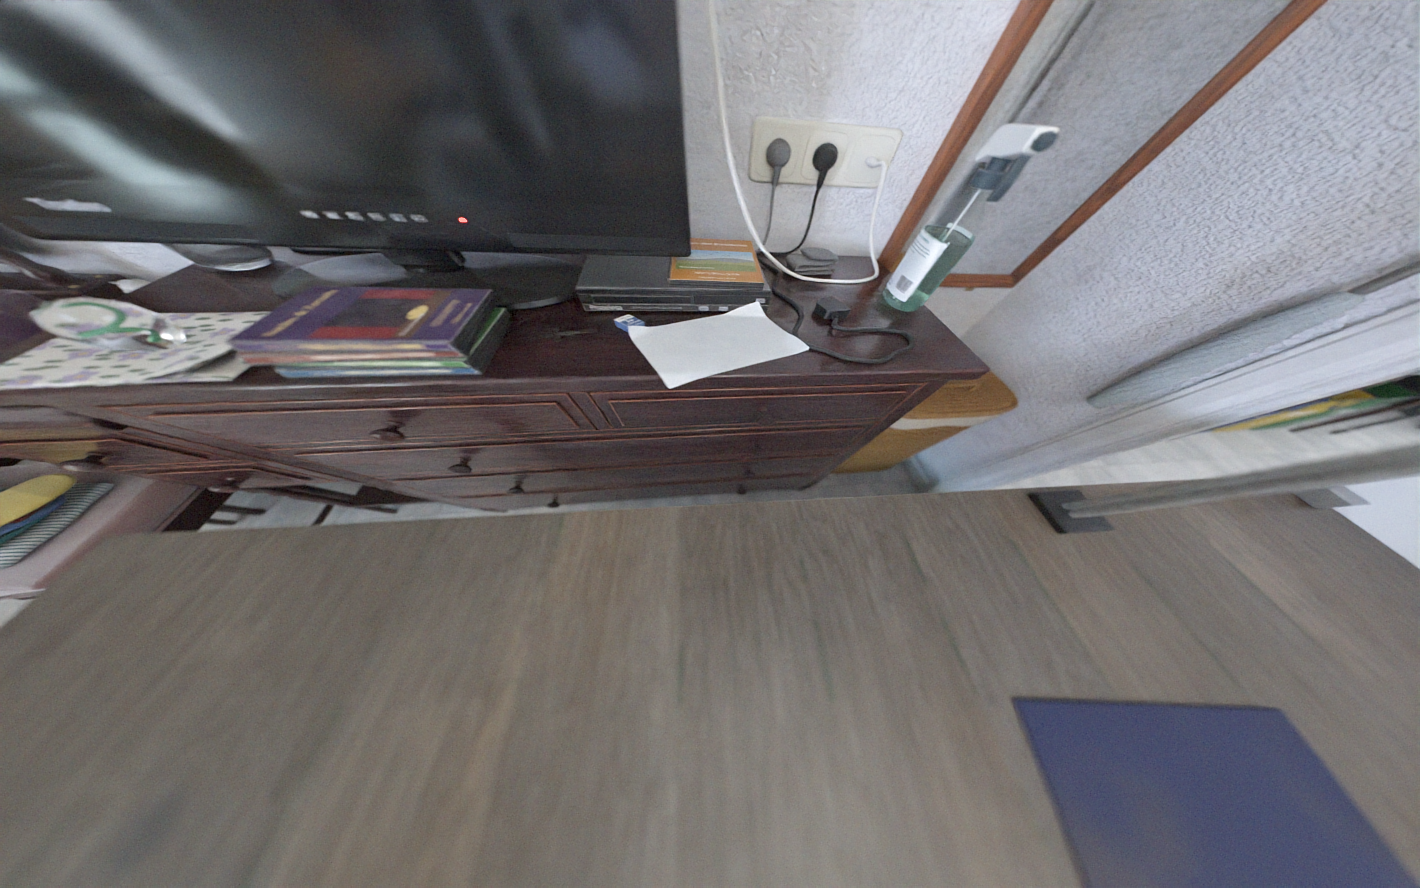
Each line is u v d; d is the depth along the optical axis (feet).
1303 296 1.387
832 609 0.865
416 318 1.029
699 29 1.190
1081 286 2.157
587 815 0.604
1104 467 4.420
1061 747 0.709
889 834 0.615
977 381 2.608
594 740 0.670
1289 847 0.635
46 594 0.764
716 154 1.558
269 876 0.537
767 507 1.050
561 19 0.769
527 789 0.620
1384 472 0.574
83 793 0.579
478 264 1.504
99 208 1.030
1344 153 1.276
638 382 1.197
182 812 0.573
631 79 0.874
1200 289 1.661
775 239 2.001
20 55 0.744
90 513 1.816
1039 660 0.822
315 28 0.748
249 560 0.842
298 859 0.550
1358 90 1.239
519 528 0.947
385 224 1.156
